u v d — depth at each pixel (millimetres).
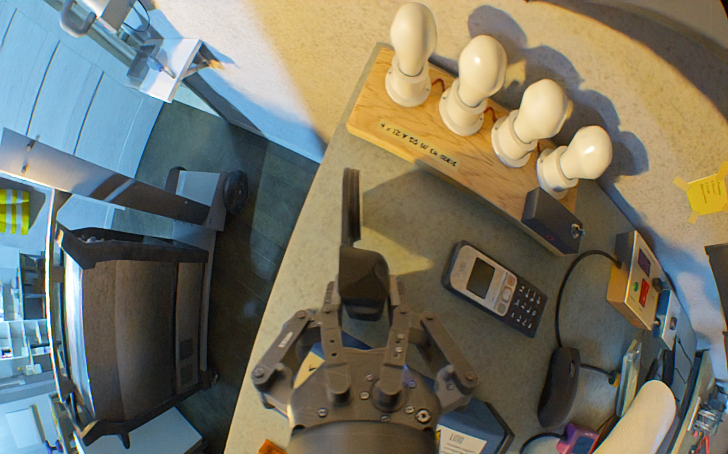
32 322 1082
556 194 216
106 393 412
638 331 195
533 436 218
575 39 120
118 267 513
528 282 222
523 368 232
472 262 230
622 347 202
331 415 101
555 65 162
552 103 138
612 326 211
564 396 188
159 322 711
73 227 940
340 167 279
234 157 1193
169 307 771
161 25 407
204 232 1035
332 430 74
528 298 218
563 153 188
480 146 238
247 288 1123
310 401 107
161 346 715
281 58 438
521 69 200
